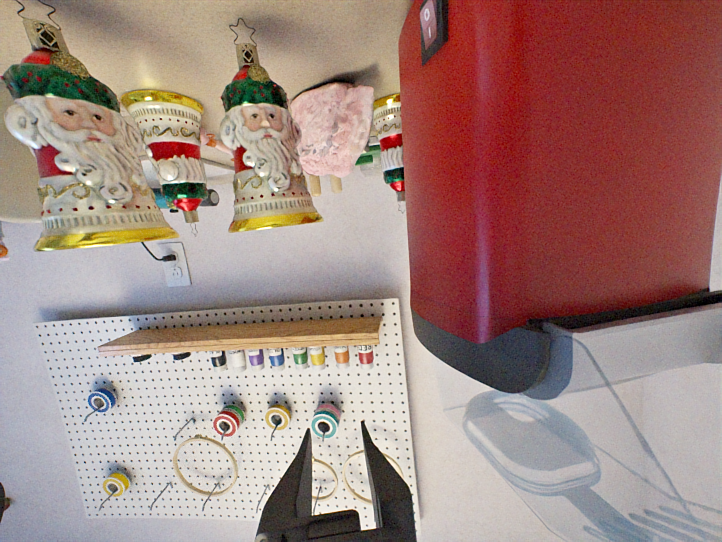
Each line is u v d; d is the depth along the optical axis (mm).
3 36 191
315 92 267
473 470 784
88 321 859
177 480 920
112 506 981
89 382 902
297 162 185
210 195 612
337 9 182
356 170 685
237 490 888
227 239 777
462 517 816
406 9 190
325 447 807
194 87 254
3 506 246
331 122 269
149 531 1029
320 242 735
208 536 991
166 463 914
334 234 724
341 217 713
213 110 301
